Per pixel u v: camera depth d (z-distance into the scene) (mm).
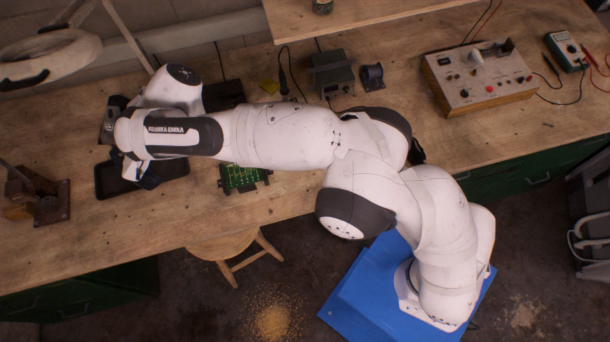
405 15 1152
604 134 1380
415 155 1182
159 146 591
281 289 1924
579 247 1932
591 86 1342
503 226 2050
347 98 1332
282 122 504
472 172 1415
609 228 1728
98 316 1879
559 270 1947
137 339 1833
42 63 566
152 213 1159
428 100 1324
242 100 1234
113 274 1506
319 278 1945
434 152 1237
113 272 1510
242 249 1397
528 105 1311
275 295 1912
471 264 623
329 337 1826
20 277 1081
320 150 496
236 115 548
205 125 544
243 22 1283
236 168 1180
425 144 1250
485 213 723
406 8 1144
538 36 1444
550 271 1945
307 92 1345
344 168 508
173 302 1904
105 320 1871
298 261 1984
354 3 1156
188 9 1223
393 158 521
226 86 1141
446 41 1439
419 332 983
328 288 1924
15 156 1250
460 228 544
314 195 1178
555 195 2122
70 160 1241
